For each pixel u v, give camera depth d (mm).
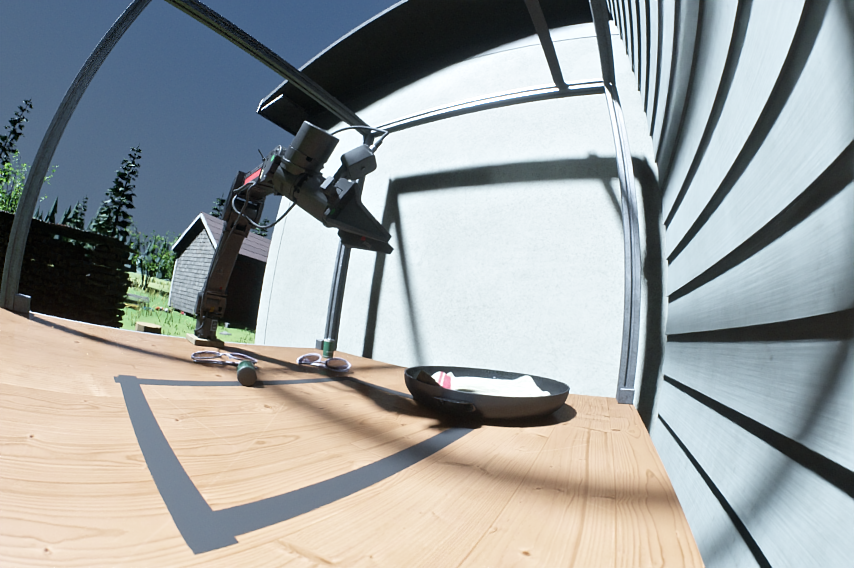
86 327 388
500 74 1174
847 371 74
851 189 74
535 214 982
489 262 1027
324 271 1416
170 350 488
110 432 143
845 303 84
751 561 92
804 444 98
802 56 84
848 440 53
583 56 995
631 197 693
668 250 685
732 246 295
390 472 246
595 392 778
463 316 1032
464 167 1156
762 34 121
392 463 267
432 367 686
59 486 57
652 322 740
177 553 75
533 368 883
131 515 81
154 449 157
